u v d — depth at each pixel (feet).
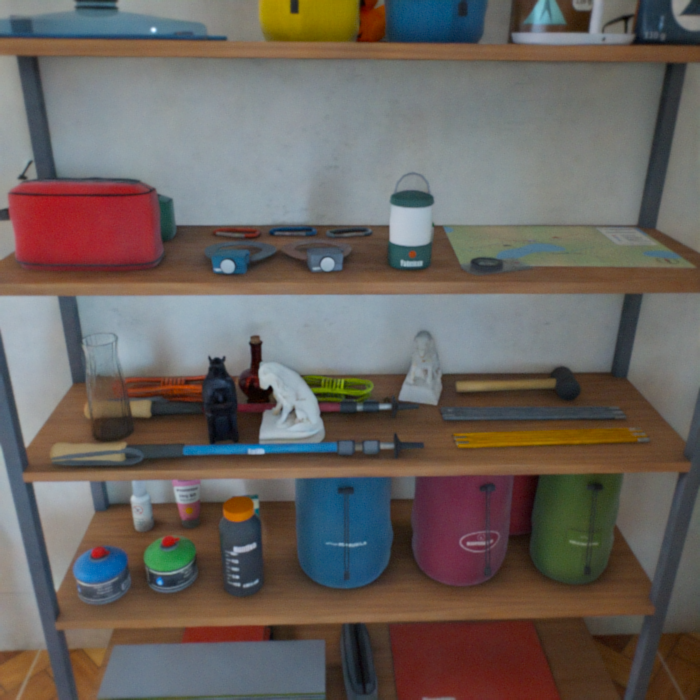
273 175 4.759
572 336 5.354
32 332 5.150
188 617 4.646
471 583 4.917
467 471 4.249
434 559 4.887
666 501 6.039
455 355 5.377
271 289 3.718
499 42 4.478
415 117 4.644
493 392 5.131
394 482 5.835
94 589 4.688
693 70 4.599
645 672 5.028
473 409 4.832
